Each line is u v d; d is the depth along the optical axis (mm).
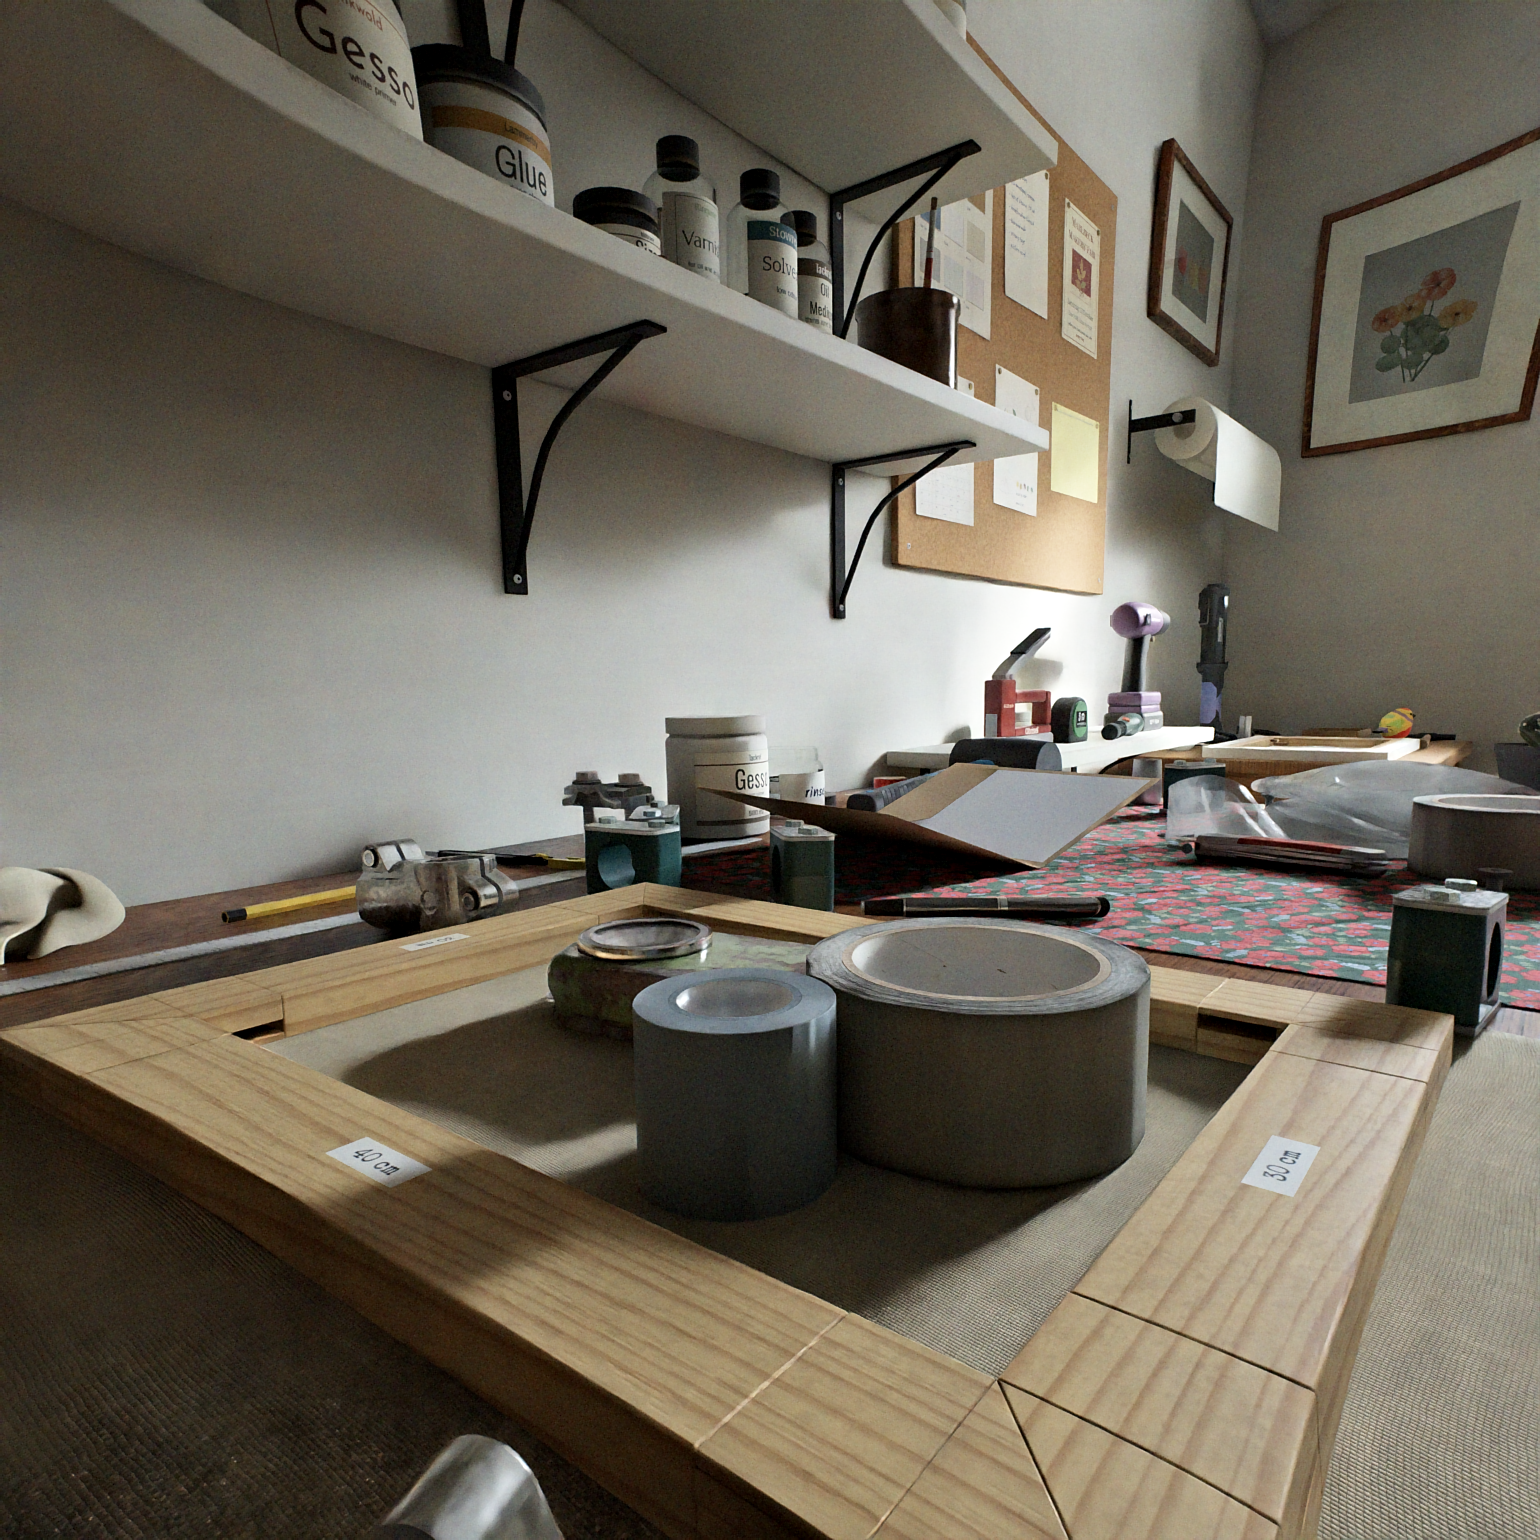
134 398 642
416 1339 204
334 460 738
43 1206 272
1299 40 2325
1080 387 1731
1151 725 1713
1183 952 490
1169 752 2015
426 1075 349
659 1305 190
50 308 615
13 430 602
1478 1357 206
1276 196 2358
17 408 604
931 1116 265
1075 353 1705
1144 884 650
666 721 861
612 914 514
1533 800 680
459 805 840
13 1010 434
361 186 540
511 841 883
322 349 727
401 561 784
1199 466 1976
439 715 819
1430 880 652
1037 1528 141
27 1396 207
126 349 639
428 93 647
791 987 280
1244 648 2497
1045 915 556
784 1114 251
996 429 1057
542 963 481
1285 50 2340
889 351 1053
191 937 549
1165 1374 171
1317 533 2372
